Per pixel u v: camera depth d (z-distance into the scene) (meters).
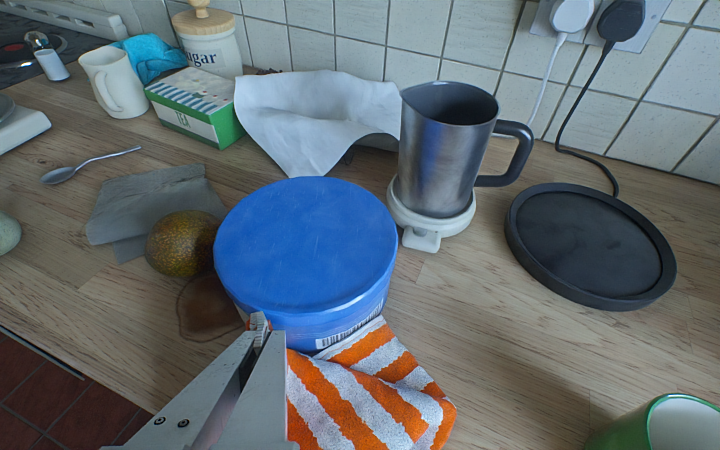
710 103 0.495
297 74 0.613
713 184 0.565
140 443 0.114
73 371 1.030
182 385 0.323
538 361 0.354
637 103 0.533
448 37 0.574
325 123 0.513
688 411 0.256
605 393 0.335
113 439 1.054
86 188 0.494
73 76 0.713
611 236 0.455
